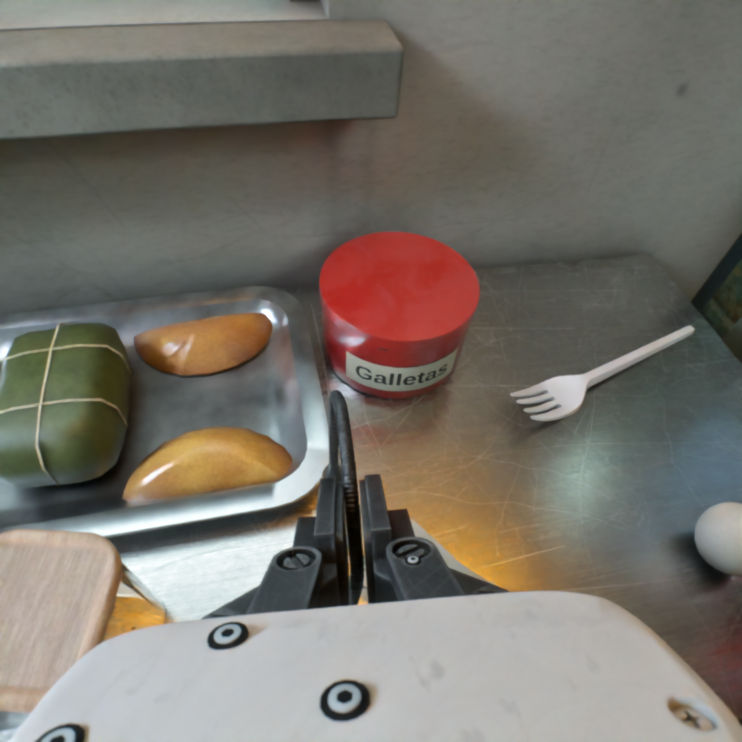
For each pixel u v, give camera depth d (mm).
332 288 380
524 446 387
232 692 68
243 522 341
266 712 64
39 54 273
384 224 462
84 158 364
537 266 522
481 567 329
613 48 375
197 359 404
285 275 486
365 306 369
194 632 84
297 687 68
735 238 568
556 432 397
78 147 357
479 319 470
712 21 372
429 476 368
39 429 315
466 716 61
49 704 70
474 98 385
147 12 320
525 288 500
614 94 404
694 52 389
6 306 449
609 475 375
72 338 361
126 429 364
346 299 373
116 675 74
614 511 357
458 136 408
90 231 409
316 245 465
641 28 367
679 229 539
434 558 115
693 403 420
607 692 64
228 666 74
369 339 357
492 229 491
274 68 297
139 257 438
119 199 393
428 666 70
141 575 316
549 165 446
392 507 352
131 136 358
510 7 340
